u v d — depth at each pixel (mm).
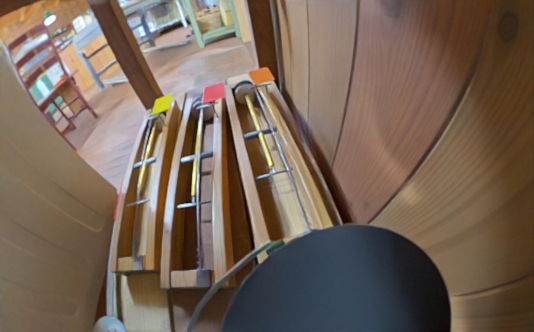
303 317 55
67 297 280
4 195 152
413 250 59
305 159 344
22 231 194
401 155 160
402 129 149
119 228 275
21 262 170
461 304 72
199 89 583
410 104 128
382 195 212
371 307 51
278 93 486
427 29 75
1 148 142
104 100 1396
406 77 121
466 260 79
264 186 325
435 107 100
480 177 68
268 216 293
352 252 65
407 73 118
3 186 150
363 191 263
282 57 501
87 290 359
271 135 394
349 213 333
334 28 199
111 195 507
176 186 308
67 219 339
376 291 54
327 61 258
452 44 60
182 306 226
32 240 220
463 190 86
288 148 314
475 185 73
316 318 54
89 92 1948
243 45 1357
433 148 116
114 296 237
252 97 456
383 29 120
